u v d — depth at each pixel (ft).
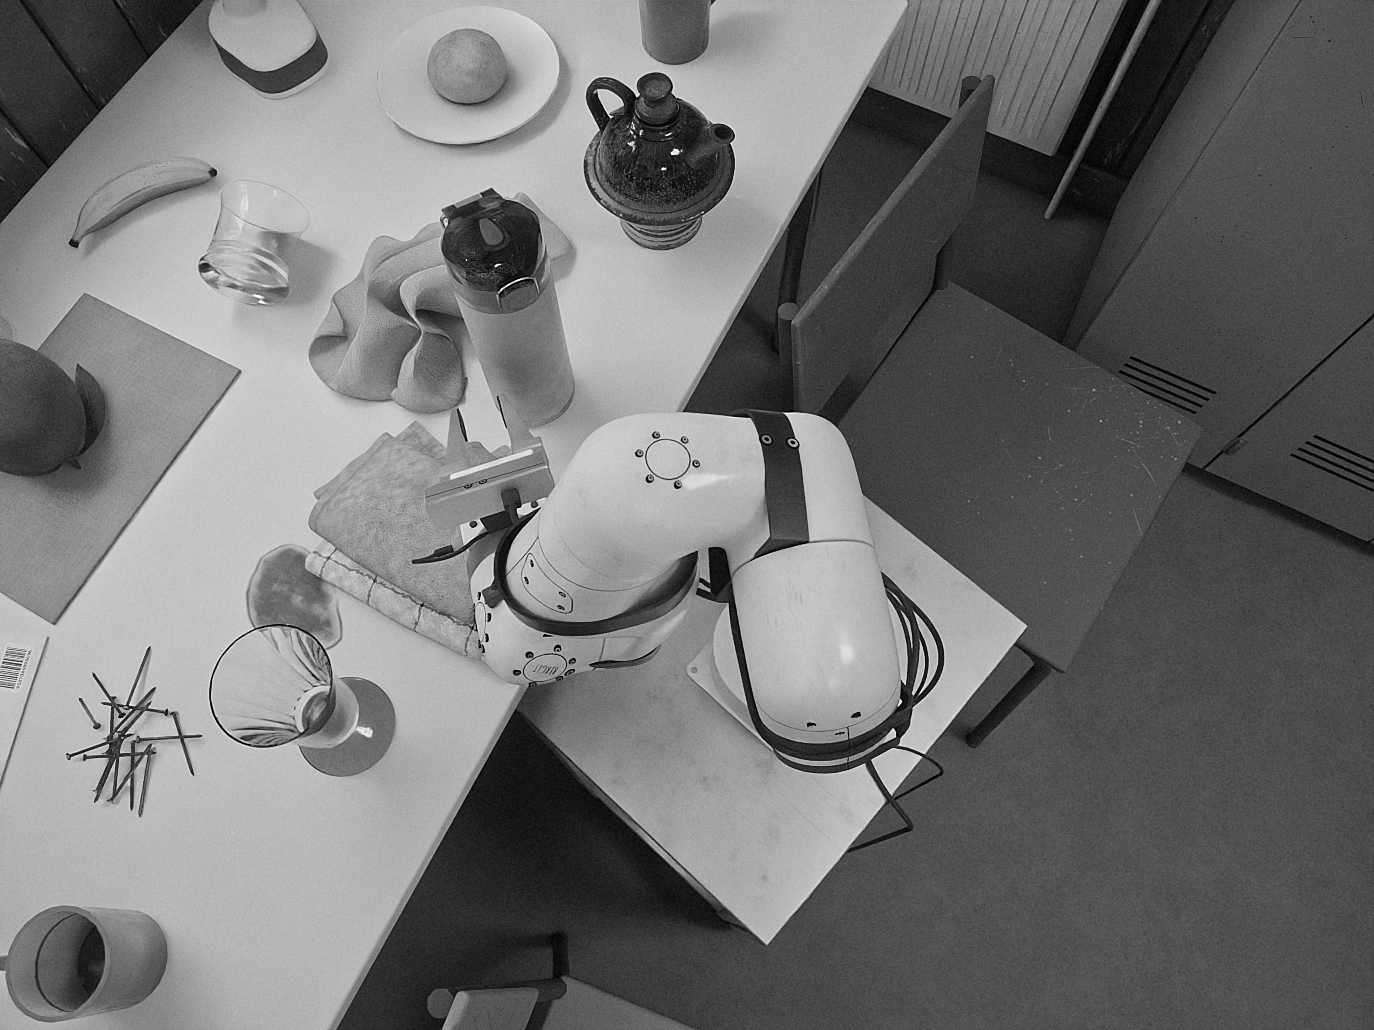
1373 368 4.295
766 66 3.708
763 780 3.066
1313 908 4.861
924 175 3.319
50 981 2.418
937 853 4.984
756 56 3.727
